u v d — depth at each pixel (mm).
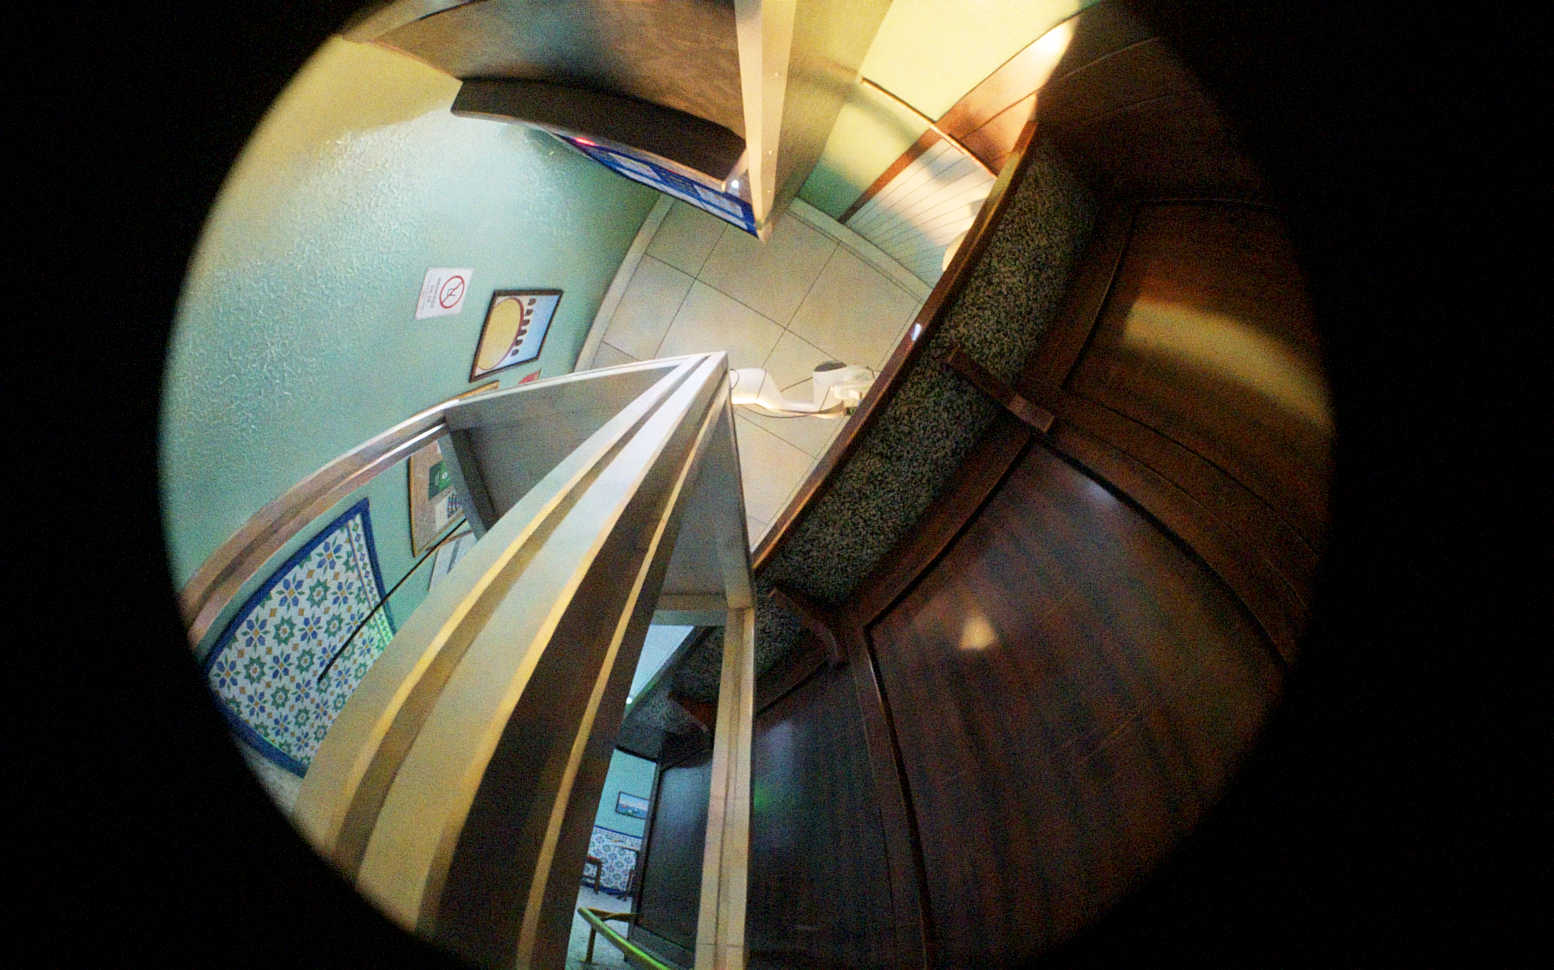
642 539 118
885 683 492
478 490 459
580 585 65
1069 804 125
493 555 72
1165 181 178
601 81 280
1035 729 231
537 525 87
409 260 525
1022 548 398
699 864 478
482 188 608
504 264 914
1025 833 138
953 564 510
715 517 435
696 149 374
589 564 71
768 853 390
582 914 333
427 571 1196
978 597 429
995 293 492
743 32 139
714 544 497
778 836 412
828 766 464
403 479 868
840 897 221
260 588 219
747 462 2365
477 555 72
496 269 890
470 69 220
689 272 1920
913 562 592
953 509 563
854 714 492
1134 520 245
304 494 162
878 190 1094
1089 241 406
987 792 221
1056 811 131
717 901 132
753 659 409
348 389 502
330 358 407
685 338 2071
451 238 623
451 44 126
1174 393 223
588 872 1867
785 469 2377
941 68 361
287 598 327
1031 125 342
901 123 637
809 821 395
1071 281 447
